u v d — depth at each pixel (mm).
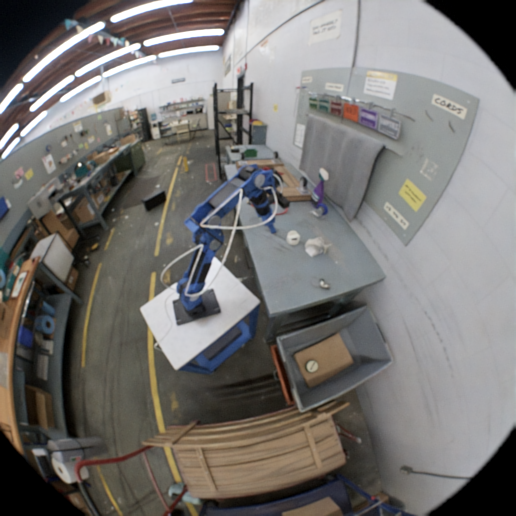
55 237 1082
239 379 1169
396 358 708
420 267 577
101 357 1076
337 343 978
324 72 695
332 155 925
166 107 5522
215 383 1132
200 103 6019
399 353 691
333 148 889
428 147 374
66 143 1284
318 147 1043
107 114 2238
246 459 610
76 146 1574
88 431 519
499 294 174
